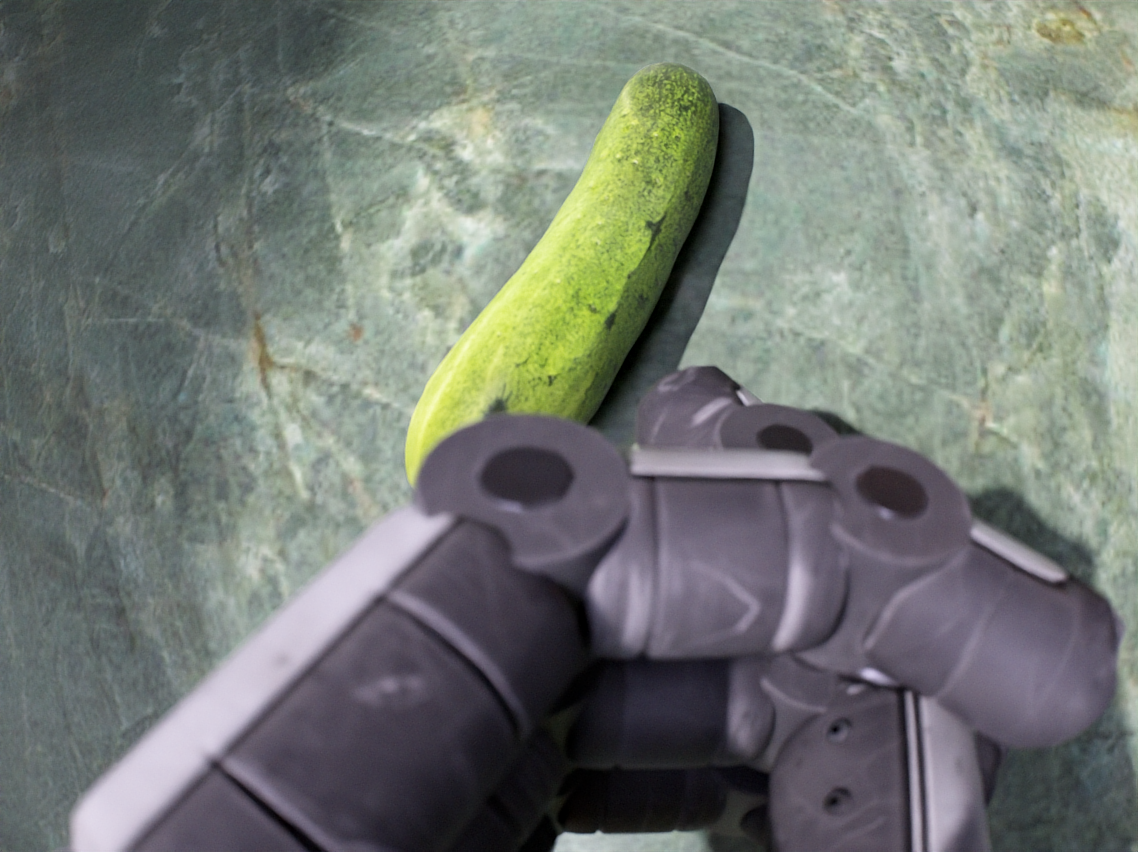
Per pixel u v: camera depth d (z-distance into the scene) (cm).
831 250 22.7
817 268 22.6
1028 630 6.2
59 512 25.2
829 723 8.4
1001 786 17.9
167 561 23.8
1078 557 19.1
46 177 30.4
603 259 19.4
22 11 35.2
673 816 10.7
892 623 7.0
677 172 20.2
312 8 29.5
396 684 5.2
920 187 22.7
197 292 26.3
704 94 21.2
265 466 24.0
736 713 8.8
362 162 26.4
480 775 5.5
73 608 24.1
